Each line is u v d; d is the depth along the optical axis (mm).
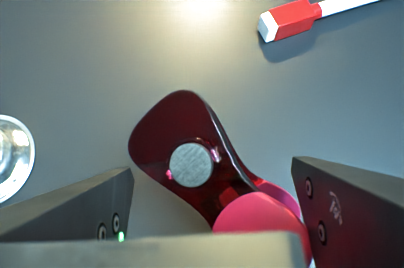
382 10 257
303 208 134
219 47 245
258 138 219
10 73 238
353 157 214
